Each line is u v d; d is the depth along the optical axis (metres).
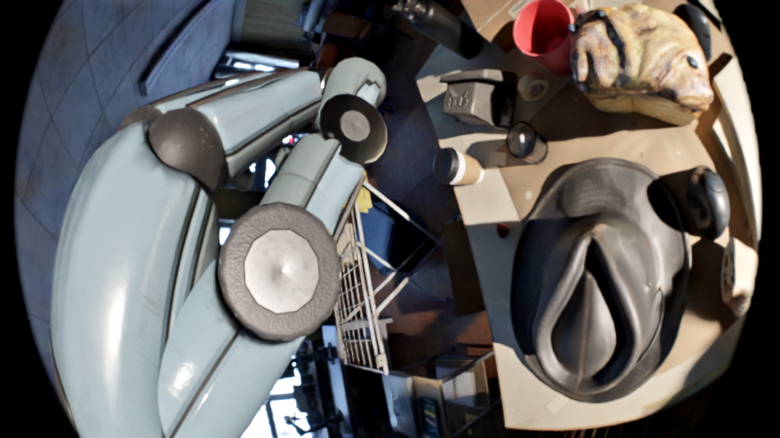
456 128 0.525
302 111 0.061
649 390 0.098
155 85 1.504
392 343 2.047
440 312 1.540
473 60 0.473
